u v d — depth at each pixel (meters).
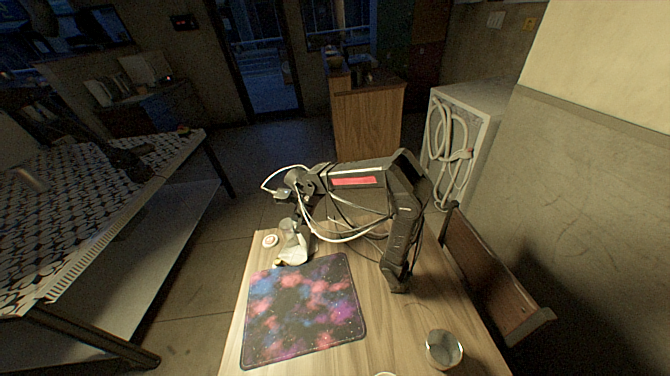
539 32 0.728
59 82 2.088
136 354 1.089
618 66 0.548
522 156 0.850
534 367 0.935
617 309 0.615
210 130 3.720
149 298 1.259
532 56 0.762
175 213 1.820
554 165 0.732
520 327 0.522
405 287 0.643
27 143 1.737
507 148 0.917
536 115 0.771
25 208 1.186
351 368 0.534
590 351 0.701
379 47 2.873
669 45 0.466
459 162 1.458
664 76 0.478
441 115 1.492
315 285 0.703
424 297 0.642
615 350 0.634
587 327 0.700
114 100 2.529
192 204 1.890
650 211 0.524
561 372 0.813
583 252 0.680
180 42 3.043
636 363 0.591
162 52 3.097
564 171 0.703
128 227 1.675
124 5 2.770
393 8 2.635
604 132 0.589
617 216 0.586
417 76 3.134
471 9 2.351
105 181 1.323
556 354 0.822
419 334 0.573
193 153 3.187
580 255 0.690
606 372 0.665
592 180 0.631
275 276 0.742
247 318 0.647
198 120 3.334
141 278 1.368
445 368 0.481
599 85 0.589
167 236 1.625
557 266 0.770
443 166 1.637
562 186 0.715
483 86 1.528
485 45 2.219
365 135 1.872
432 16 2.716
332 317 0.624
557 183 0.730
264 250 0.832
